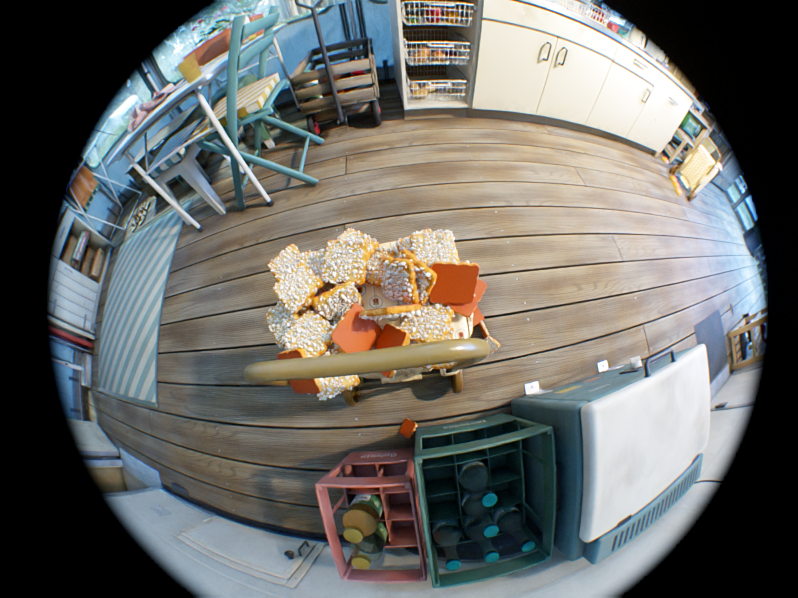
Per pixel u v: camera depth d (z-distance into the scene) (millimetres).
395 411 732
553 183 993
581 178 1005
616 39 354
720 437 270
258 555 389
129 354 817
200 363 798
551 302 811
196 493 610
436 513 546
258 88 607
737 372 498
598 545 215
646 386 308
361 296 317
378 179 1014
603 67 587
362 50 1005
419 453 414
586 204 947
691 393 281
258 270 908
